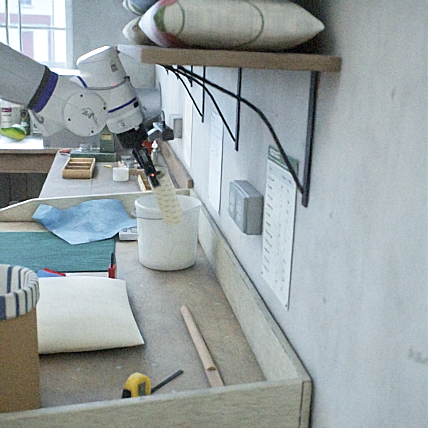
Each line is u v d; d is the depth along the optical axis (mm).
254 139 1491
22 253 1986
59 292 1491
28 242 2096
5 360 1033
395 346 775
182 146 2845
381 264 813
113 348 1407
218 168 1940
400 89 756
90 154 3216
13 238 2130
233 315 1610
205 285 1803
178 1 914
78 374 1290
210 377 1278
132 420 1015
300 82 1140
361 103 871
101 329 1368
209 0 925
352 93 902
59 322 1360
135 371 1313
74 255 1991
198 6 915
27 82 1268
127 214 2410
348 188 921
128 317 1437
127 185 2741
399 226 762
